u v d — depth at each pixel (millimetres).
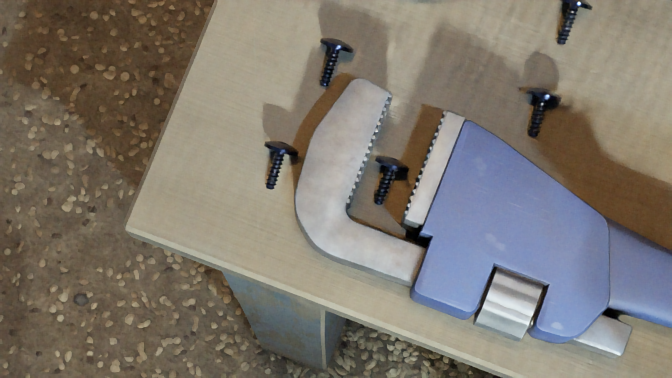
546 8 702
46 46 1458
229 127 695
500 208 660
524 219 660
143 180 692
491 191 661
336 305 686
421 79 698
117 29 1461
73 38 1459
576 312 655
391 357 1423
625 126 696
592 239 659
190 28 1461
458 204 660
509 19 702
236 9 702
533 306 655
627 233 667
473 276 657
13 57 1457
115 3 1464
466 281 656
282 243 688
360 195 691
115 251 1434
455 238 659
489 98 697
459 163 663
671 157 694
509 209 660
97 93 1453
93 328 1425
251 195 691
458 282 656
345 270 687
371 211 690
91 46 1458
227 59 699
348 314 687
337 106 672
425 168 665
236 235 689
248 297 961
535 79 698
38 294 1429
